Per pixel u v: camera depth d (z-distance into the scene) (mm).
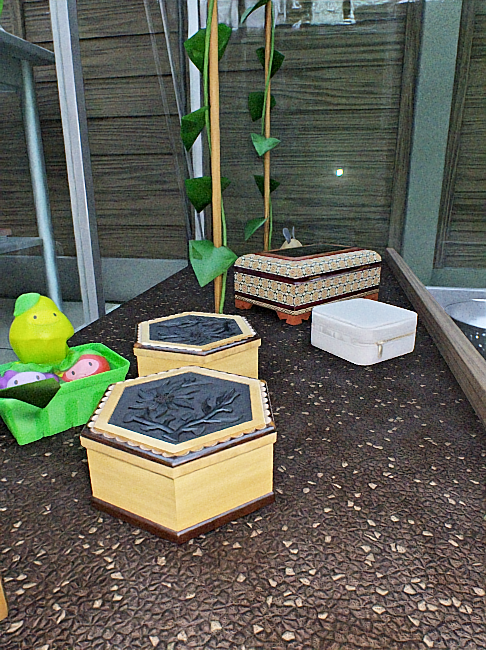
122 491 282
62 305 1476
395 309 578
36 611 228
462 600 233
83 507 302
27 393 234
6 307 1520
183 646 211
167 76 1355
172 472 252
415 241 1321
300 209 1401
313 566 255
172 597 236
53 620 223
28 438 373
